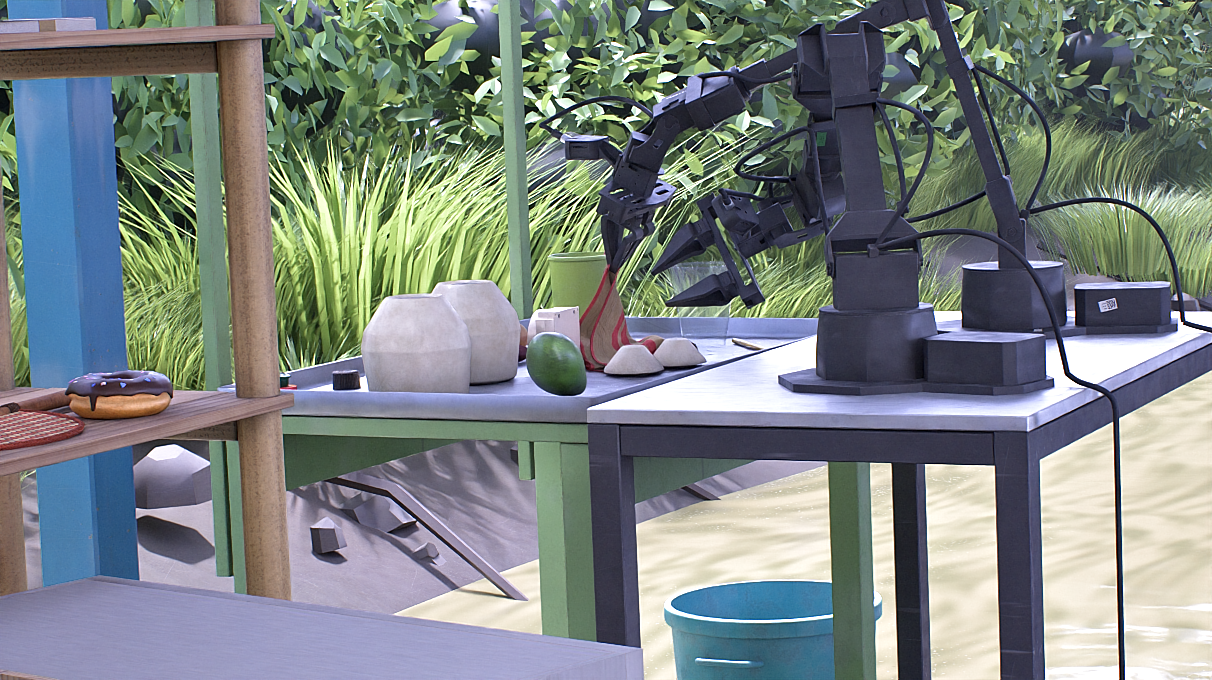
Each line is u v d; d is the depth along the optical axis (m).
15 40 2.549
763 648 4.168
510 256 4.138
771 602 4.455
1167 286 3.620
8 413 2.794
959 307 13.163
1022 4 16.645
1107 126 19.314
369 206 10.670
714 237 3.698
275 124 12.357
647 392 3.233
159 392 2.793
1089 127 19.337
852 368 3.180
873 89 3.450
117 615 2.363
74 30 2.868
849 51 3.357
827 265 3.220
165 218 10.528
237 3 2.868
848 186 3.263
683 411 3.076
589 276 3.988
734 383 3.281
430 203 11.083
